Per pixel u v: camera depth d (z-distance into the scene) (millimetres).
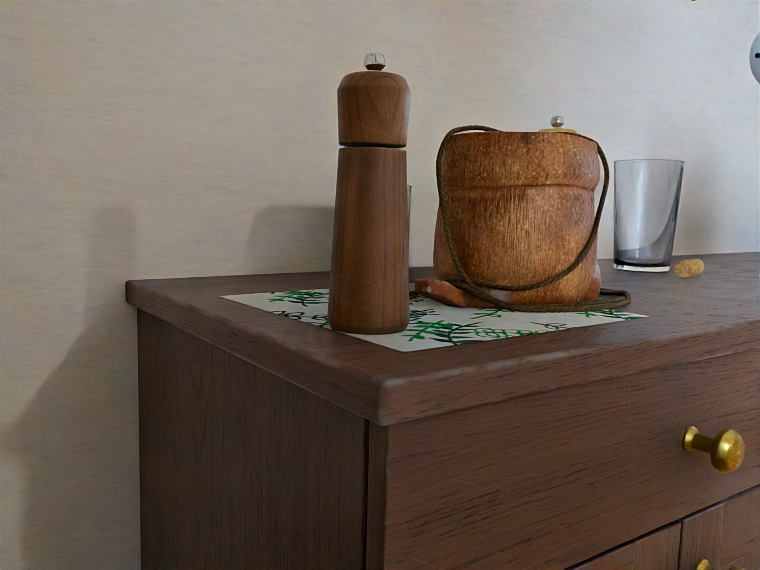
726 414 555
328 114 826
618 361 441
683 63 1239
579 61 1077
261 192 786
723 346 516
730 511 577
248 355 456
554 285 559
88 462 708
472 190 566
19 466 670
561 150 548
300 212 819
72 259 677
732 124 1358
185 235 740
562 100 1064
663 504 514
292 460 437
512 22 984
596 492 463
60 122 657
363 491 372
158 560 685
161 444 659
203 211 749
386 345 409
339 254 440
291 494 441
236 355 475
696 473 538
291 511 442
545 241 551
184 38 716
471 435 388
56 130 656
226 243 769
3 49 624
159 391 657
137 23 688
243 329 462
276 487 458
